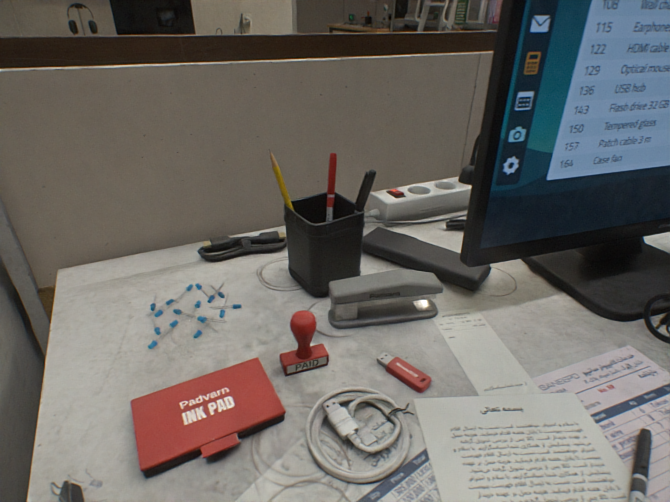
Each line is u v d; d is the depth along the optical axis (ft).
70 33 10.206
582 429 1.166
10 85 1.518
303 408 1.217
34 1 9.681
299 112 2.022
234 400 1.183
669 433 1.164
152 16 10.131
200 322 1.536
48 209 1.750
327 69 1.985
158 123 1.779
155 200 1.919
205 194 2.006
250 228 2.192
